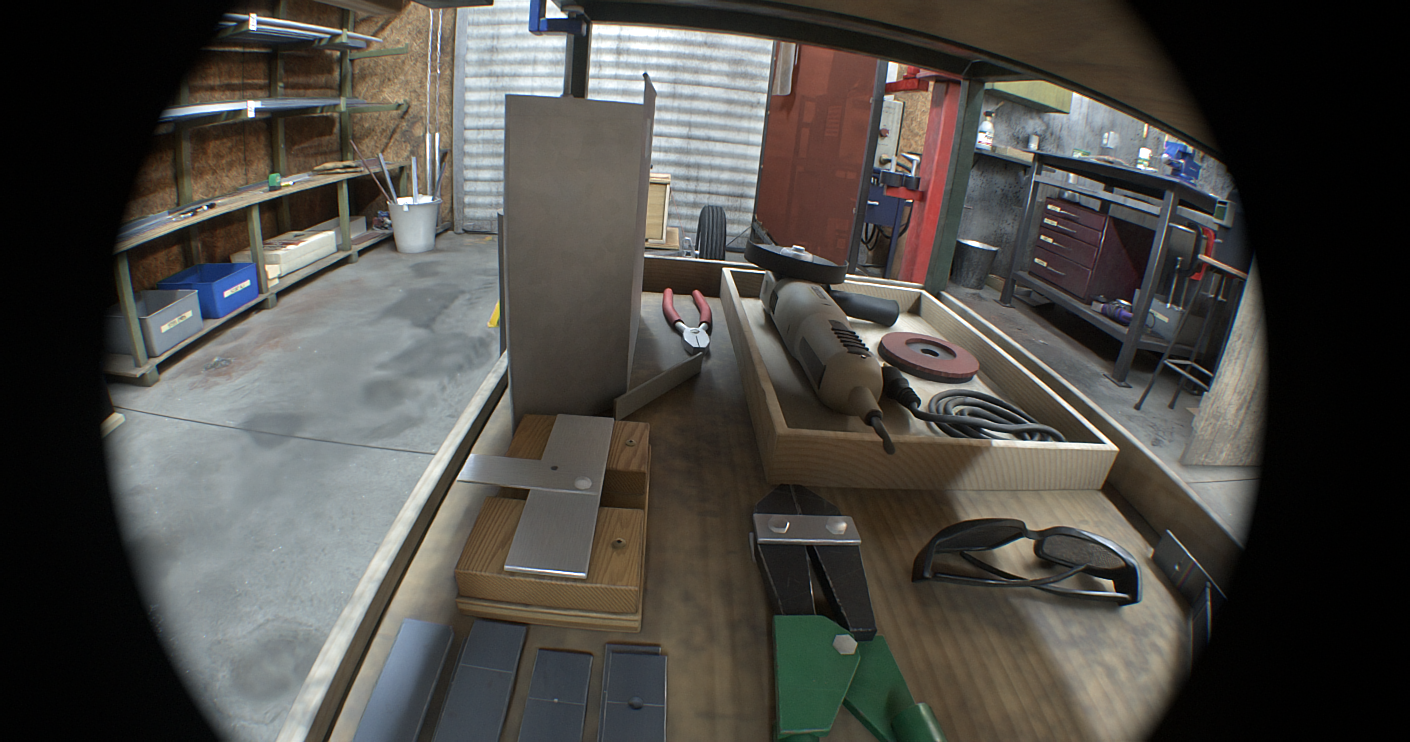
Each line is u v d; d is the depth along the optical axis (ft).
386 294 6.741
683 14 1.889
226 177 6.189
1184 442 4.885
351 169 7.683
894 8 0.563
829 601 0.853
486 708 0.625
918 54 1.944
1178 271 5.456
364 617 0.691
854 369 1.322
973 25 0.547
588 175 1.110
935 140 3.495
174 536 2.460
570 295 1.197
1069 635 0.799
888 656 0.757
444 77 9.204
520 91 9.333
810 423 1.412
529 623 0.790
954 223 2.264
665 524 1.039
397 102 9.345
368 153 9.753
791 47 6.952
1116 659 0.734
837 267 1.967
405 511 0.905
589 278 1.219
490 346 5.485
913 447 1.152
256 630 2.102
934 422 1.425
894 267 9.875
